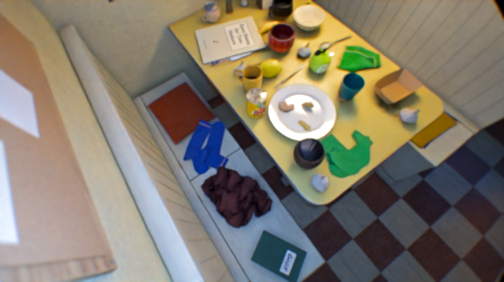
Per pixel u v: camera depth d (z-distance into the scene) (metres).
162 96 1.289
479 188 1.446
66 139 0.407
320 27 1.063
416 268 1.282
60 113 0.482
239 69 0.870
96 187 0.437
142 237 0.492
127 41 1.067
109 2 0.908
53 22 0.846
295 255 0.914
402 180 1.492
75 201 0.323
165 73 1.353
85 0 0.852
